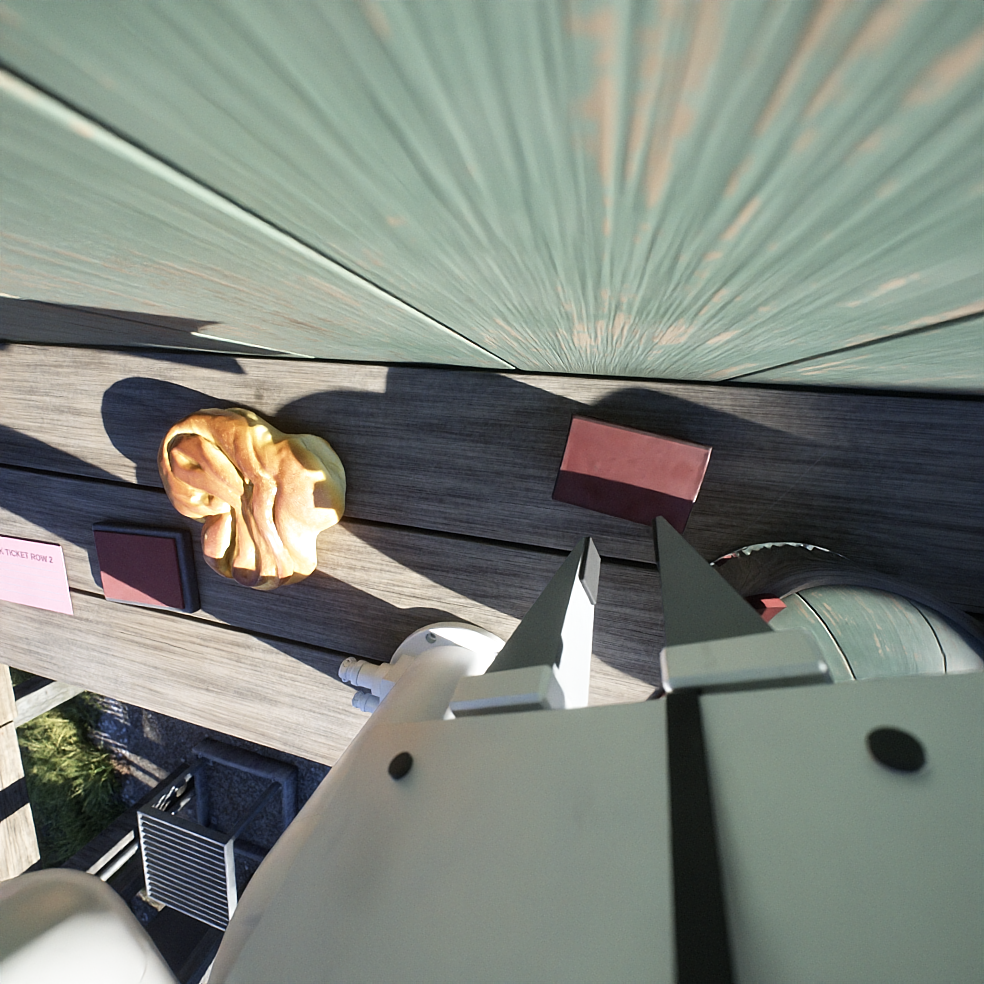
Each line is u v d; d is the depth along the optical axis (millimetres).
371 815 91
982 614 255
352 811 94
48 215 72
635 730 80
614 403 272
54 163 54
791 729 68
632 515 233
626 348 161
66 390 390
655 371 231
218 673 410
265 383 335
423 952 64
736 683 84
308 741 397
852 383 220
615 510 235
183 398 358
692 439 265
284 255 83
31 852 1592
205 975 1671
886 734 60
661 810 66
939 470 236
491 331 147
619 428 226
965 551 240
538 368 266
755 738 69
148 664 433
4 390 410
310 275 96
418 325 149
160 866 1455
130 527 389
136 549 387
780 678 81
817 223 53
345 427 324
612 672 308
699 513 272
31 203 67
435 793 88
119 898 120
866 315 91
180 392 357
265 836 1684
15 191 63
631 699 308
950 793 53
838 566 203
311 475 303
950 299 77
